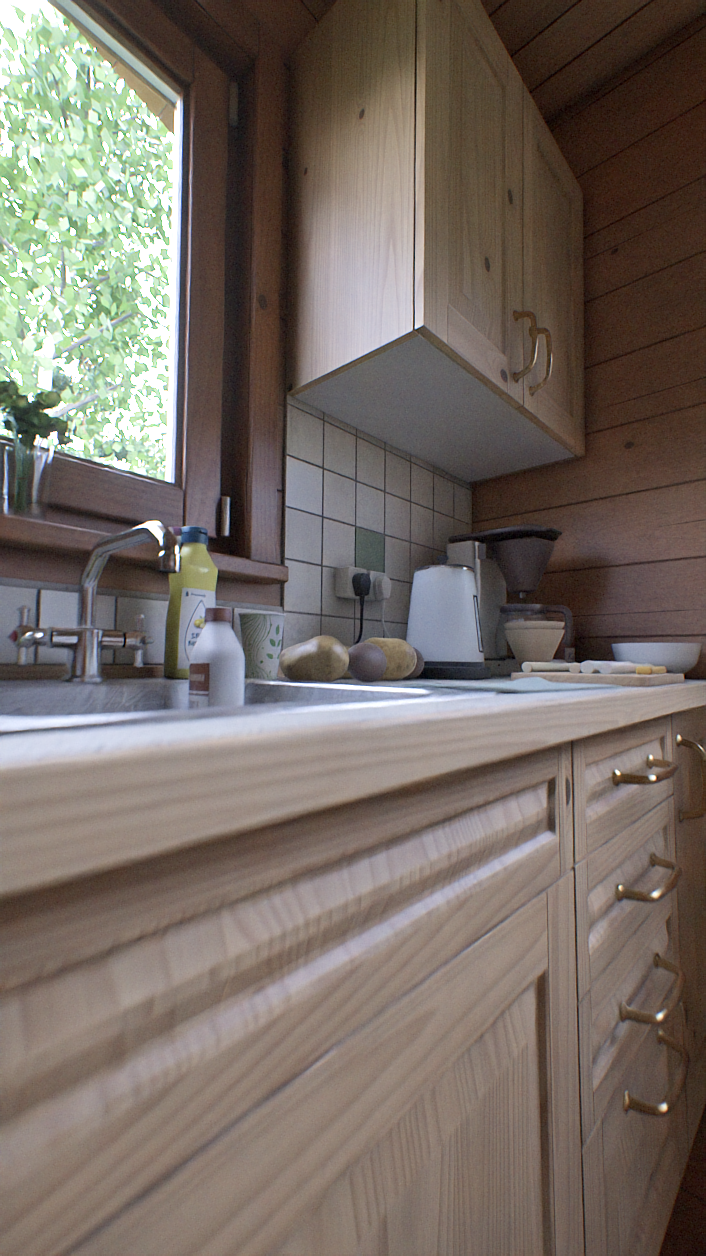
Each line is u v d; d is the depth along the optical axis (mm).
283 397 1071
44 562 740
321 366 1004
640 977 738
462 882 424
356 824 327
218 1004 261
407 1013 357
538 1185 503
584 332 1404
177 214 973
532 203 1178
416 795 373
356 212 963
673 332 1266
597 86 1419
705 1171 1020
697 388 1226
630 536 1302
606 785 669
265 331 1022
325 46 1042
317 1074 297
